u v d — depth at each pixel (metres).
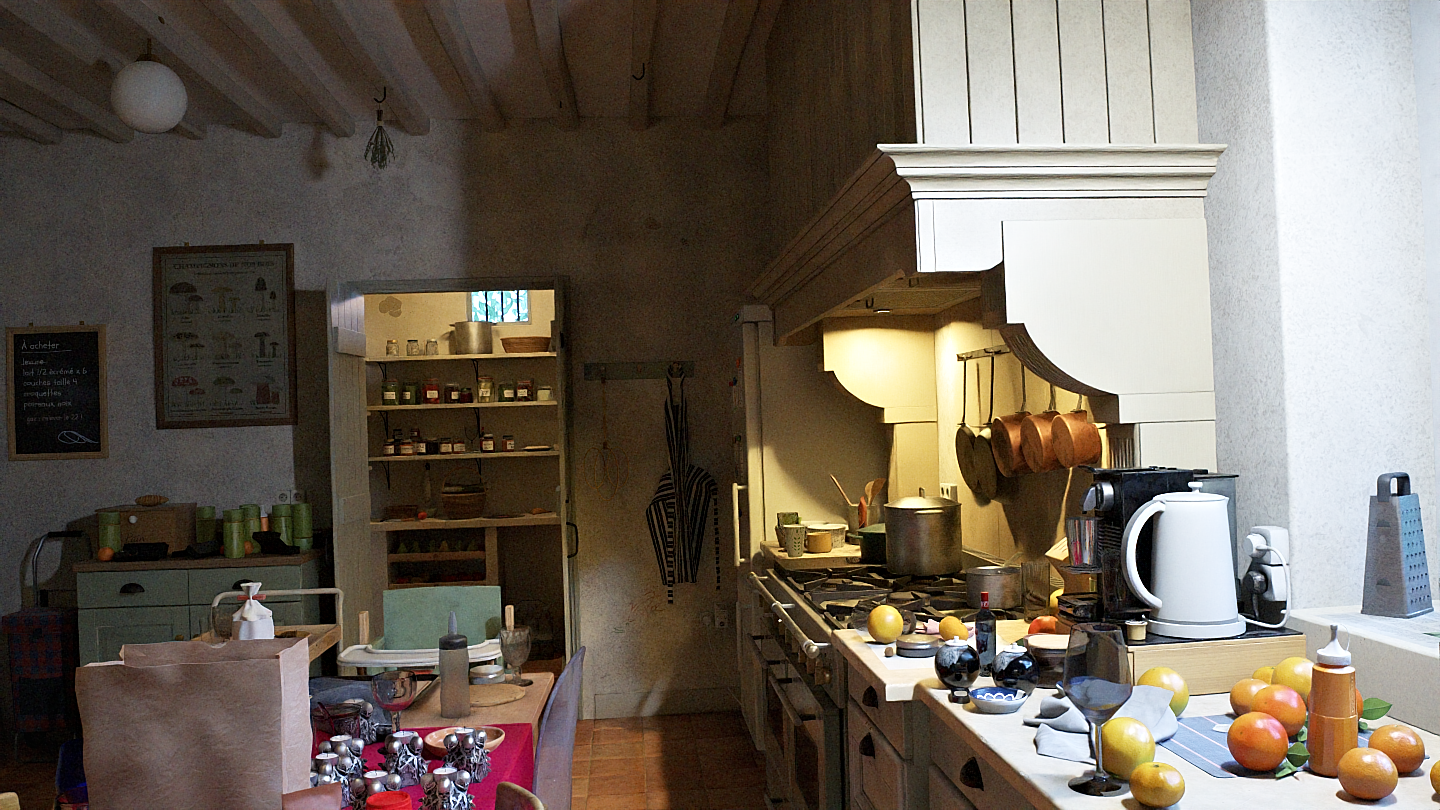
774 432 4.491
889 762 2.104
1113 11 2.203
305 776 1.529
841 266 2.935
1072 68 2.193
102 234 5.038
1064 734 1.644
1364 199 1.967
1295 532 1.947
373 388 6.737
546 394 6.663
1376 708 1.578
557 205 5.222
